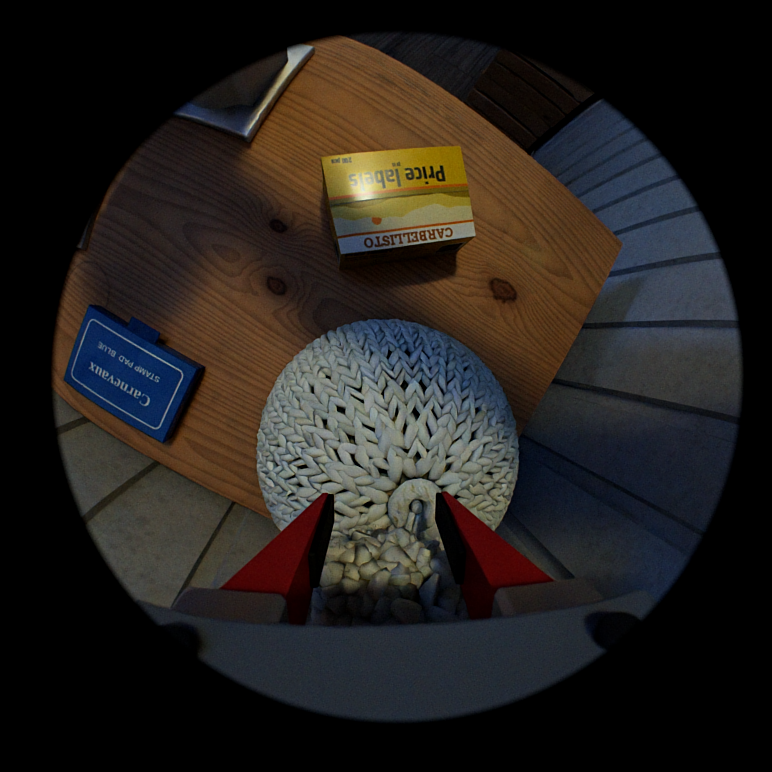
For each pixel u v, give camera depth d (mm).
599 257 301
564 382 371
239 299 244
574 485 279
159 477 258
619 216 420
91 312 207
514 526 325
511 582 56
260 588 53
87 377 212
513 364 297
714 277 232
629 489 228
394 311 269
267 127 229
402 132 250
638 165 432
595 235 297
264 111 218
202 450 253
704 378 211
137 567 160
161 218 223
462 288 278
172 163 218
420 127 252
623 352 304
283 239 244
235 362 249
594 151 619
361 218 212
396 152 210
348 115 239
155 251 225
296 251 247
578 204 289
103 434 246
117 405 220
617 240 303
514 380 299
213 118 210
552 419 352
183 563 188
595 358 338
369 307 264
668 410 236
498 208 274
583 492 266
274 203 239
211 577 199
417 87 246
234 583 54
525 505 319
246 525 264
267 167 234
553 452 329
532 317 295
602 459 266
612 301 355
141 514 201
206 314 240
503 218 277
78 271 212
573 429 316
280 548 68
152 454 245
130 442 240
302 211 244
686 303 256
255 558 63
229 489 261
